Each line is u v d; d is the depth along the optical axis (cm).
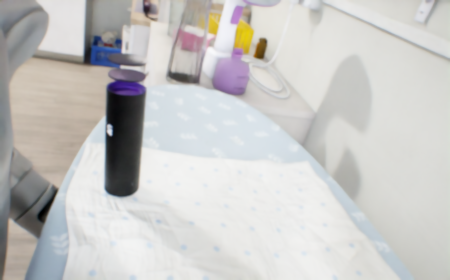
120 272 29.7
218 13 137.1
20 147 184.9
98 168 40.8
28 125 203.9
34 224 40.9
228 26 83.3
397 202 58.2
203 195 41.1
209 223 37.3
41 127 205.1
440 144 51.6
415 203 54.7
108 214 35.1
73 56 297.7
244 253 34.8
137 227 34.0
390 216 59.4
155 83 79.3
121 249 31.6
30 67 271.2
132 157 35.6
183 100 63.3
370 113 66.8
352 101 72.5
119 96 32.1
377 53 66.7
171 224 35.8
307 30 94.1
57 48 286.7
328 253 37.5
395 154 59.7
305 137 88.0
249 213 40.3
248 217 39.6
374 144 64.9
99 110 238.2
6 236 27.9
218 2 136.6
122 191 37.0
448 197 49.5
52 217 33.5
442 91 52.2
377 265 37.5
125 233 33.1
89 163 41.2
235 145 53.5
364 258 38.0
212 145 51.9
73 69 286.6
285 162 52.6
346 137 73.1
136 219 35.1
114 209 35.8
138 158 36.4
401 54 60.8
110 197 37.3
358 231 41.5
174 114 57.8
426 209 52.7
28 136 194.8
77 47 289.3
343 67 76.7
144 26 170.9
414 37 56.8
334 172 75.9
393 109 61.3
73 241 31.1
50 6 270.1
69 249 30.4
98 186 38.3
